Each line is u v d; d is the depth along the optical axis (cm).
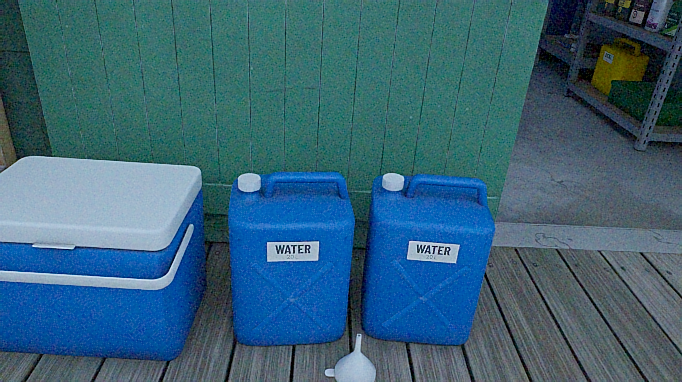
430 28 127.1
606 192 206.3
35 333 111.6
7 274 97.9
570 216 186.7
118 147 140.7
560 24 391.1
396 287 117.0
